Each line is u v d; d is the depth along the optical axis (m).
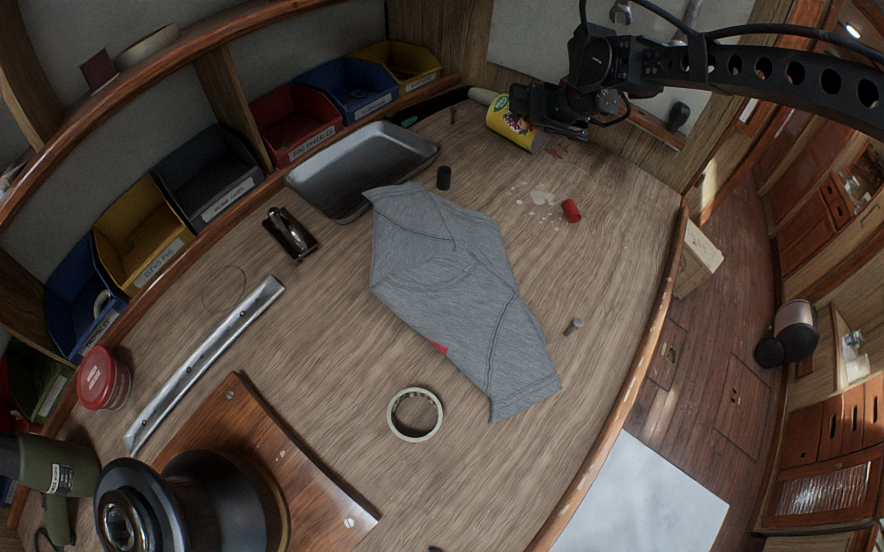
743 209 1.862
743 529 0.762
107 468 0.119
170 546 0.105
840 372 0.681
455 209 0.433
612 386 0.319
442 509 0.257
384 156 0.495
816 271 1.004
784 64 0.073
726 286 1.452
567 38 0.424
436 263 0.358
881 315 0.548
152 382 0.296
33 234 0.235
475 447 0.288
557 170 0.496
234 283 0.371
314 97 0.505
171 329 0.333
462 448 0.288
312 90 0.491
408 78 0.636
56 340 0.248
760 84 0.098
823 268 0.940
